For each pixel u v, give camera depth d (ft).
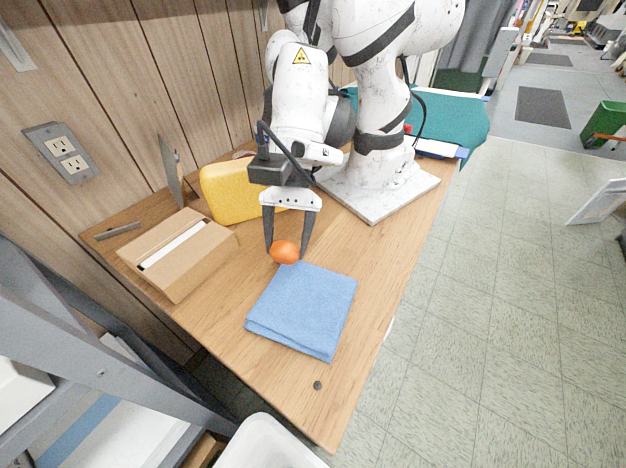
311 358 1.173
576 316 4.295
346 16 1.280
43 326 0.745
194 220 1.657
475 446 3.098
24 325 0.705
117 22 1.604
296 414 1.019
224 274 1.531
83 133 1.667
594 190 6.921
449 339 4.046
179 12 1.874
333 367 1.144
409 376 3.669
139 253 1.453
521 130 9.882
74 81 1.539
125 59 1.708
